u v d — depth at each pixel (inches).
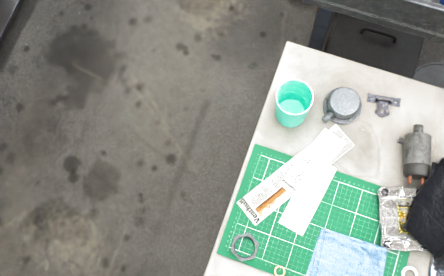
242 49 79.63
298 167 42.71
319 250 40.67
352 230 41.12
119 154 76.15
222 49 79.82
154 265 71.50
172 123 77.00
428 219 39.62
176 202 73.72
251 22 80.80
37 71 80.59
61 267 72.14
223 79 78.46
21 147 77.32
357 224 41.23
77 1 83.59
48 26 82.65
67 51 81.23
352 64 45.11
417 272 39.98
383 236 40.31
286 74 45.20
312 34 52.07
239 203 42.20
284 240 41.21
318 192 42.08
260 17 80.95
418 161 40.42
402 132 43.20
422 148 40.67
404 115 43.59
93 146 76.72
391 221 40.53
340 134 43.41
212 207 73.23
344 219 41.39
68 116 78.24
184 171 74.89
